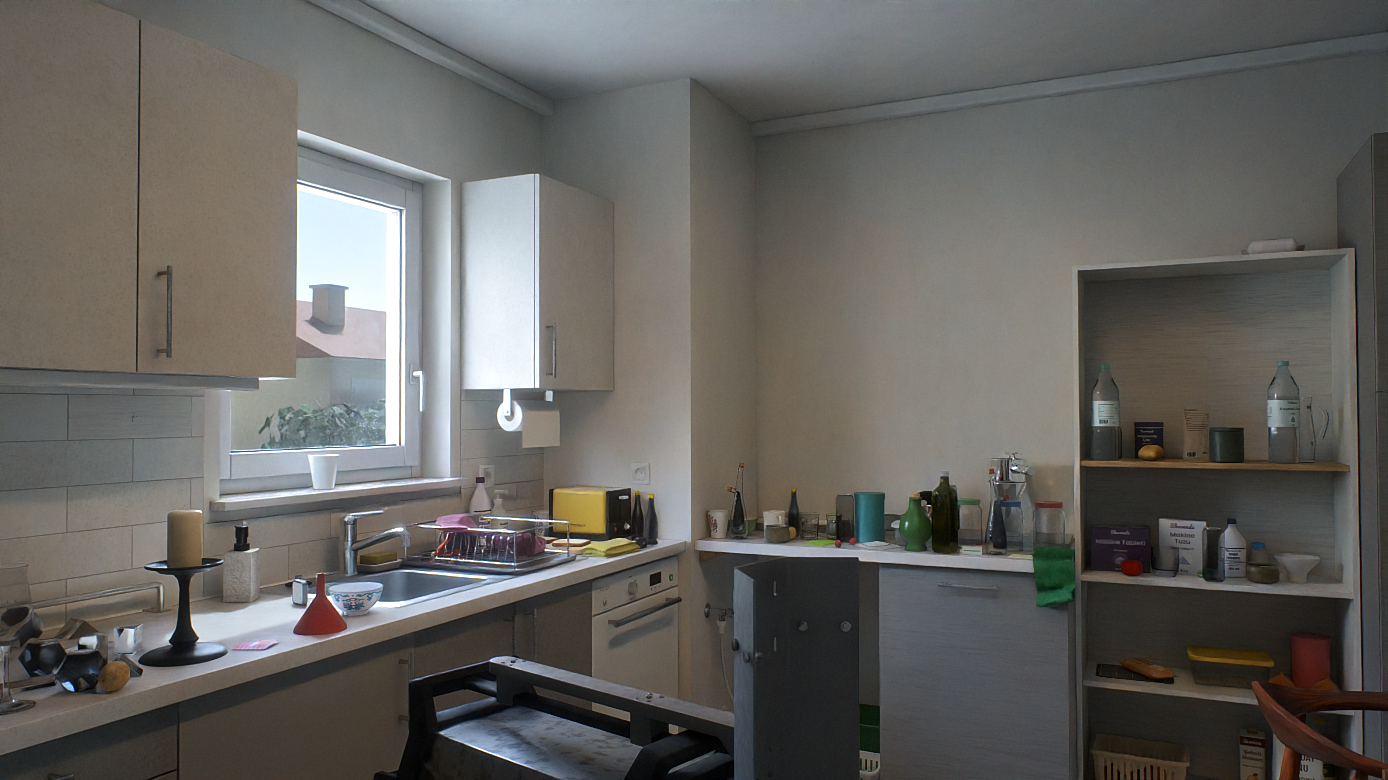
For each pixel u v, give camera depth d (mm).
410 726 1776
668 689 3429
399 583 2830
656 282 3574
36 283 1758
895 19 3013
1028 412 3615
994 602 3080
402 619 2180
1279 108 3280
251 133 2182
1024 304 3628
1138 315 3434
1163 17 3002
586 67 3425
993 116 3689
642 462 3587
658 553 3307
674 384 3534
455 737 1719
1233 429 3053
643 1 2876
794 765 1468
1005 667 3062
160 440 2319
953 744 3128
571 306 3378
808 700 1469
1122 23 3048
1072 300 3236
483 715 1843
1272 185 3285
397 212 3249
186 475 2381
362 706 2102
